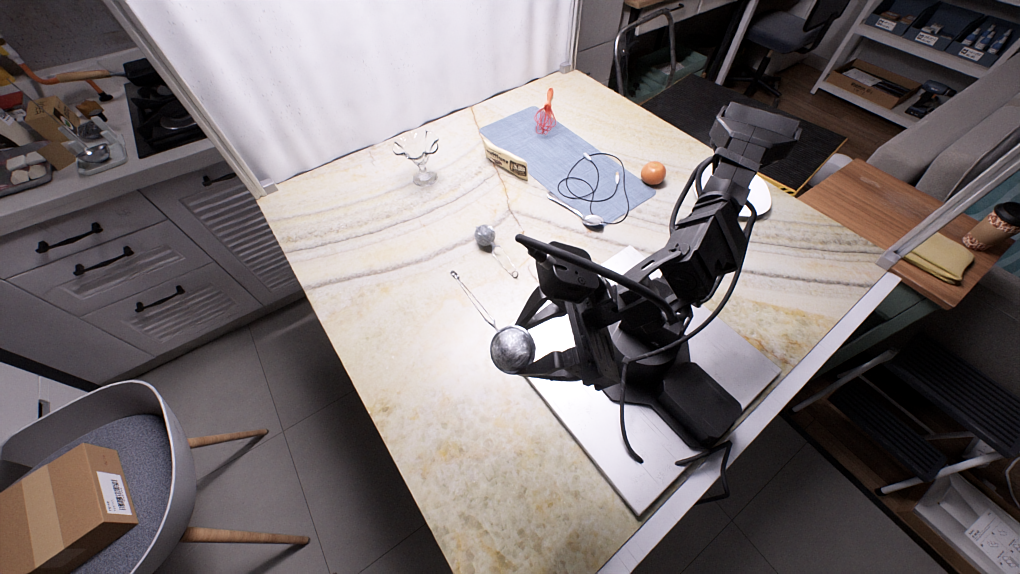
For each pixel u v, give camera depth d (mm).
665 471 601
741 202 399
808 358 728
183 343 1565
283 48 833
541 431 650
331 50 893
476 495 596
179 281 1379
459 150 1092
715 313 545
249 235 1416
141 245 1227
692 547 1259
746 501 1334
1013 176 1280
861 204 1103
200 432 1472
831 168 1817
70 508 815
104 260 1196
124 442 976
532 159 1065
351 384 1579
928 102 2530
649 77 2395
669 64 2490
